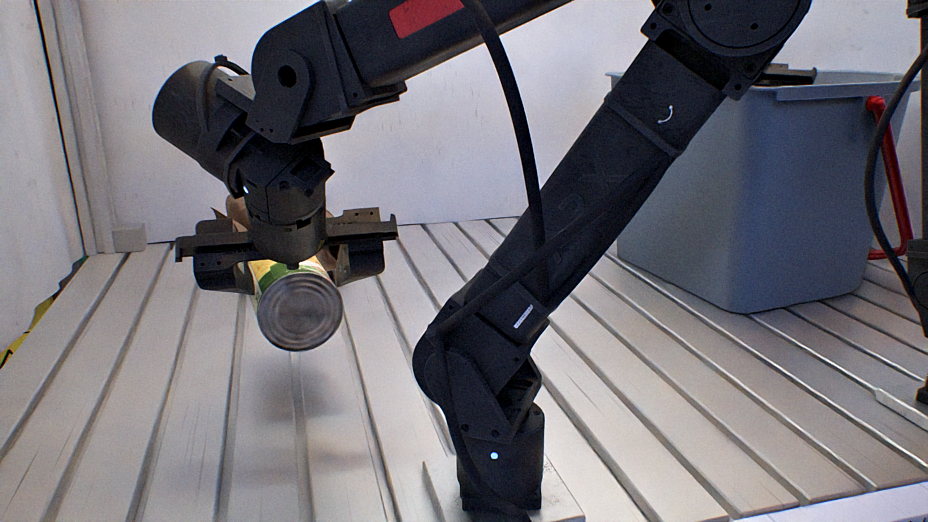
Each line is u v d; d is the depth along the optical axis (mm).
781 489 517
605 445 571
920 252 591
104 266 1004
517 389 499
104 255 1053
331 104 418
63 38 964
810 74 840
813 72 842
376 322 811
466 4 306
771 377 682
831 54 1125
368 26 399
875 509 500
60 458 556
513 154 1229
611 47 1214
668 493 512
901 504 505
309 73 410
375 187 1180
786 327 795
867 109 778
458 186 1213
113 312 842
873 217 551
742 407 628
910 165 1001
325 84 416
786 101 741
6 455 581
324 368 702
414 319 819
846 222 842
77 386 668
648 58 354
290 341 633
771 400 640
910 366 703
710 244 838
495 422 435
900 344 752
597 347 746
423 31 389
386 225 575
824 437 582
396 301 873
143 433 590
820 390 657
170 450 566
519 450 458
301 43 413
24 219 839
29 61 910
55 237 937
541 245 365
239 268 576
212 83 464
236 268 566
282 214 478
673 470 539
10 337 759
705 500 505
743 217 785
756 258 803
